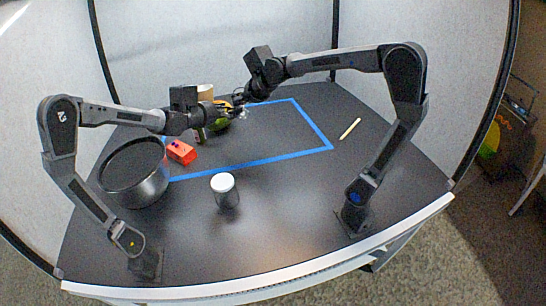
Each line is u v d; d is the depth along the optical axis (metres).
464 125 0.469
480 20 0.292
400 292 0.902
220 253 0.440
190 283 0.374
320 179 0.620
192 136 0.844
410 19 0.569
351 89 1.122
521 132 0.918
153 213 0.529
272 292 0.849
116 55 0.844
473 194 1.365
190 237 0.473
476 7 0.284
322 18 1.038
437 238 1.137
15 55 0.222
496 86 0.303
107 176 0.485
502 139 1.191
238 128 0.873
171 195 0.587
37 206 0.321
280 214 0.528
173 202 0.565
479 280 0.727
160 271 0.385
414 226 0.472
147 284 0.356
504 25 0.217
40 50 0.345
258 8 0.932
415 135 0.715
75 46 0.567
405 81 0.233
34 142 0.352
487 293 0.608
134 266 0.324
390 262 1.089
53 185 0.423
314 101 1.052
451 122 0.523
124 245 0.294
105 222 0.271
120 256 0.404
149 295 0.337
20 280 0.556
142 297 0.329
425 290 0.856
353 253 0.422
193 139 0.825
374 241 0.439
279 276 0.395
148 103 1.070
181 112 0.469
